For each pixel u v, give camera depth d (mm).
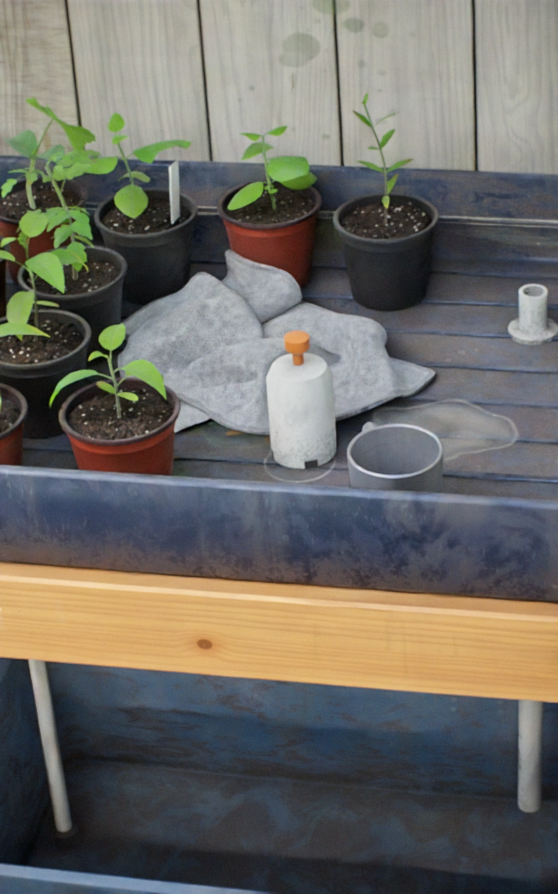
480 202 2193
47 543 1820
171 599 1807
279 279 2145
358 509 1731
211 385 2026
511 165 2223
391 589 1776
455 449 1933
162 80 2250
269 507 1748
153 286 2168
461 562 1743
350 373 2026
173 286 2177
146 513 1778
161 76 2248
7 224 2179
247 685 2501
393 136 2232
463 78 2181
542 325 2078
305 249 2165
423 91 2198
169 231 2128
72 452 1966
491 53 2159
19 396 1887
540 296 2061
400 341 2095
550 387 2009
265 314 2121
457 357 2064
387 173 2199
